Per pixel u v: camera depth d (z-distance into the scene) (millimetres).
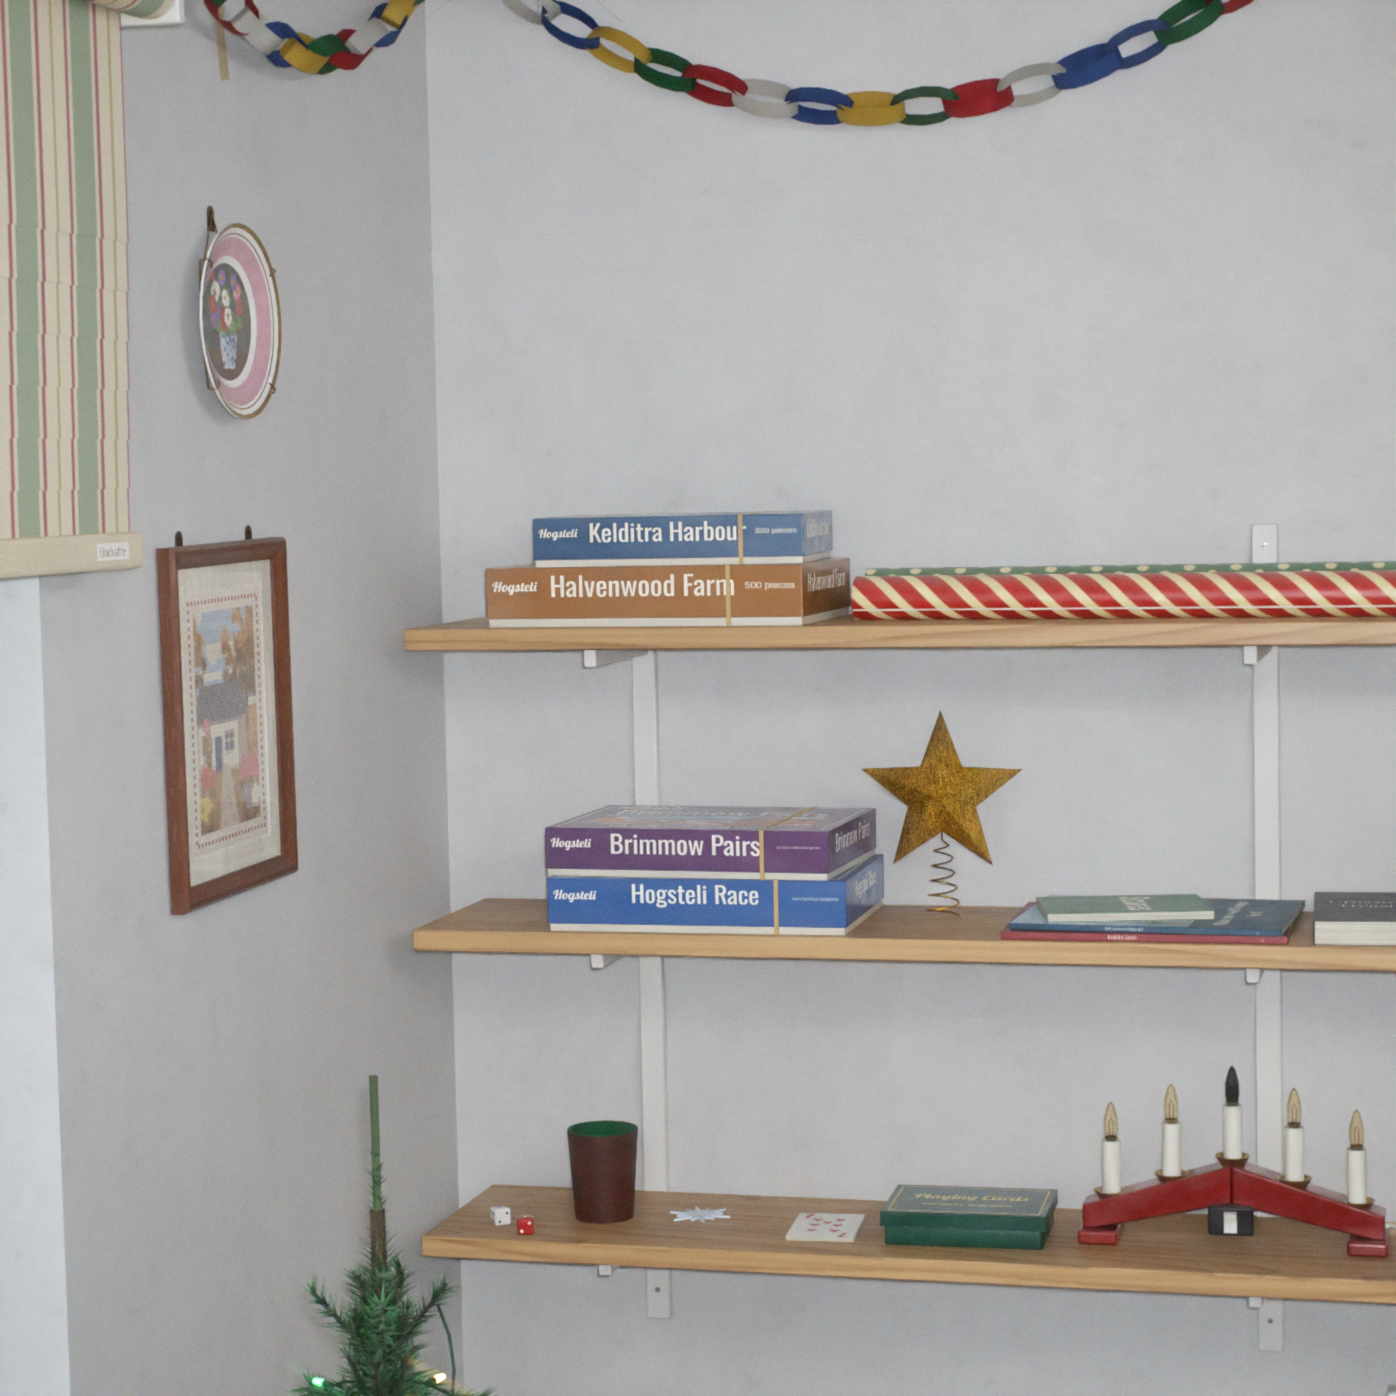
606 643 2705
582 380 2920
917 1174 2897
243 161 2506
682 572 2688
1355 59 2710
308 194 2643
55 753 2177
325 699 2679
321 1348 2667
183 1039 2388
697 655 2913
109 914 2261
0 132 1957
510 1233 2798
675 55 2838
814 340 2858
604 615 2712
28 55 1995
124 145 2134
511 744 2969
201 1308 2420
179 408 2383
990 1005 2865
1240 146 2742
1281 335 2746
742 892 2699
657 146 2883
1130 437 2789
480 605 2966
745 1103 2936
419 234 2916
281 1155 2580
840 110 2787
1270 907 2709
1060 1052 2852
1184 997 2817
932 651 2853
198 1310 2415
